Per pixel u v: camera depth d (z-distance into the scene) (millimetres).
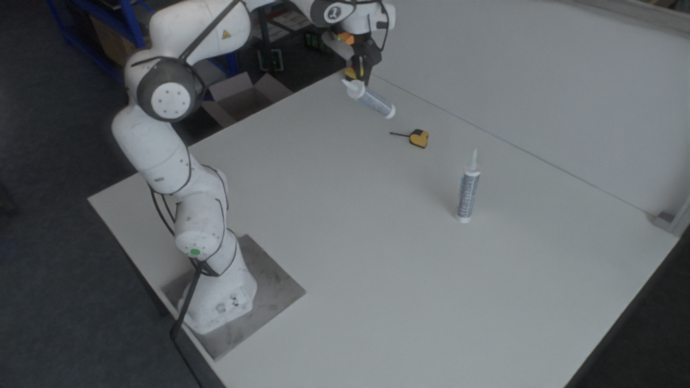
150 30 883
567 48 1446
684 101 1275
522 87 1636
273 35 3664
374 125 1927
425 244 1473
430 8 1764
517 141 1770
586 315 1272
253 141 1891
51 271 2432
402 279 1384
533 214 1539
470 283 1363
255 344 1260
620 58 1344
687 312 2088
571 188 1615
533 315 1280
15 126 3396
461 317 1286
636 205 1535
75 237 2593
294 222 1567
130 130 916
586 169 1608
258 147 1862
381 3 1100
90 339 2141
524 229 1496
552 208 1554
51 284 2373
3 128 3385
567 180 1644
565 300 1307
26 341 2150
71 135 3281
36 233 2630
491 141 1817
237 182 1722
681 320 2062
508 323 1266
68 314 2242
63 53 4176
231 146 1875
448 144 1817
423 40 1870
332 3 989
